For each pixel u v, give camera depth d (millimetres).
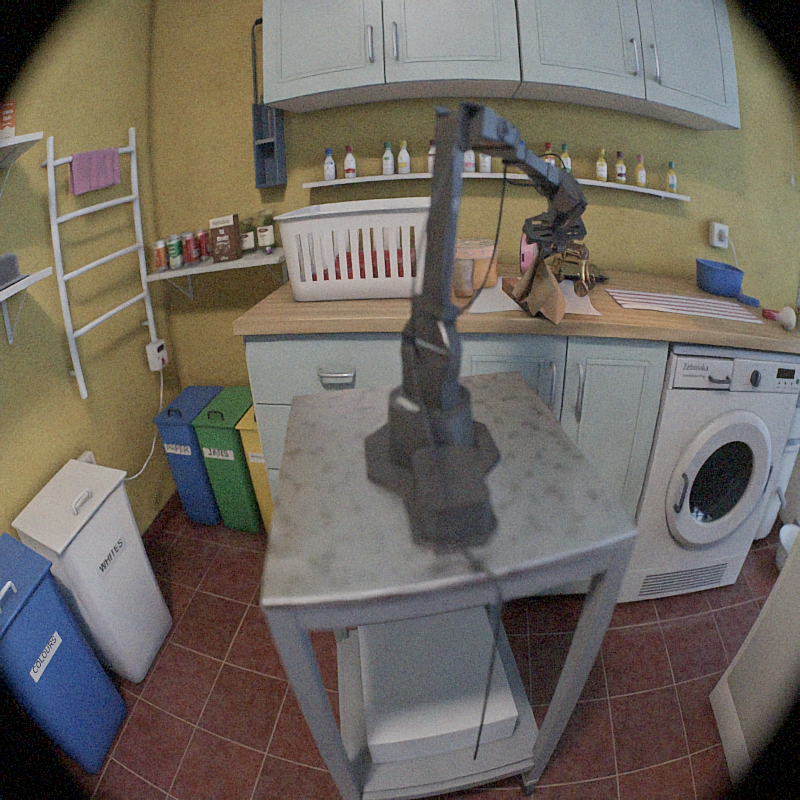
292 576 475
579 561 490
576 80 1009
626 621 1270
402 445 620
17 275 796
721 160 1229
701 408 1029
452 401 613
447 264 550
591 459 1134
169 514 1836
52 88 873
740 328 947
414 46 1046
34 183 919
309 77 1115
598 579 536
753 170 1198
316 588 460
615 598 535
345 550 511
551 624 1326
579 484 585
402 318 1049
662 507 1163
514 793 843
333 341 1119
